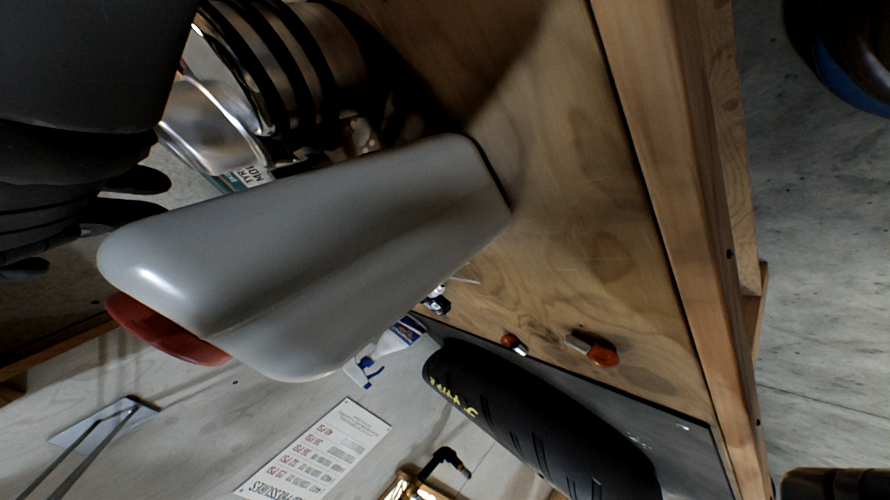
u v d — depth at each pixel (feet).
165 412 1.563
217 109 0.576
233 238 0.234
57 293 1.337
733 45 1.432
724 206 0.417
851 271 2.302
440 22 0.380
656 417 0.849
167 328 0.284
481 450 3.080
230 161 0.649
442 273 0.404
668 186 0.356
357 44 0.452
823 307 2.636
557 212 0.504
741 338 0.528
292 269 0.264
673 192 0.358
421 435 2.600
